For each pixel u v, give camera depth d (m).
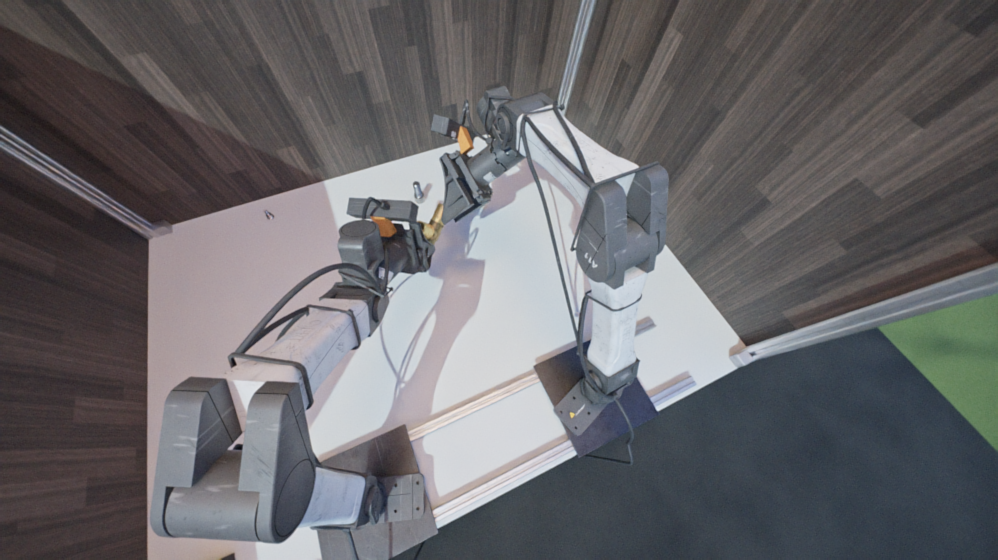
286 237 0.833
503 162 0.545
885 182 0.437
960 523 1.287
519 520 1.260
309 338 0.325
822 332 0.558
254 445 0.229
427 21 0.688
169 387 0.665
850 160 0.462
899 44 0.383
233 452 0.260
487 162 0.548
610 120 0.875
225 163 0.765
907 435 1.430
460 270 0.804
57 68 0.522
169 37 0.547
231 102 0.665
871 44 0.404
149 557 0.544
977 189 0.369
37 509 0.435
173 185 0.757
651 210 0.356
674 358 0.720
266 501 0.225
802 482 1.340
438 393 0.674
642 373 0.704
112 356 0.617
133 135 0.643
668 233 0.830
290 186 0.889
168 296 0.753
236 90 0.652
